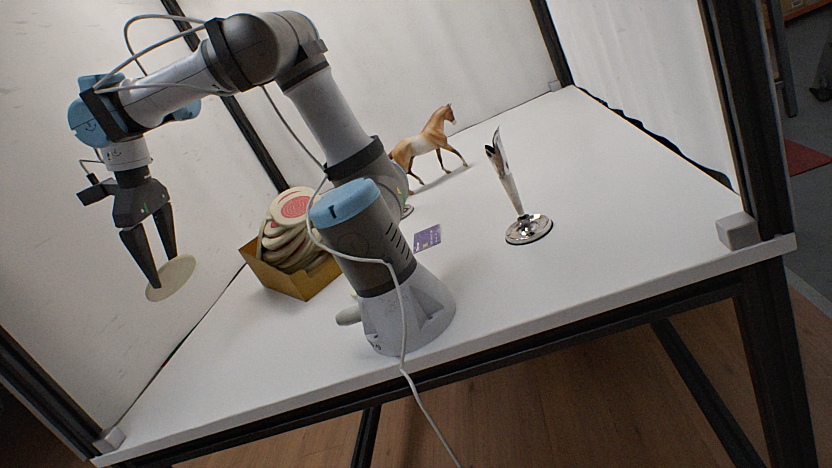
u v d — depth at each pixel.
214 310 1.064
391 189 0.629
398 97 1.453
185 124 1.271
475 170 1.081
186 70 0.525
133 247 0.702
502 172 0.667
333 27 1.388
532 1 1.277
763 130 0.423
